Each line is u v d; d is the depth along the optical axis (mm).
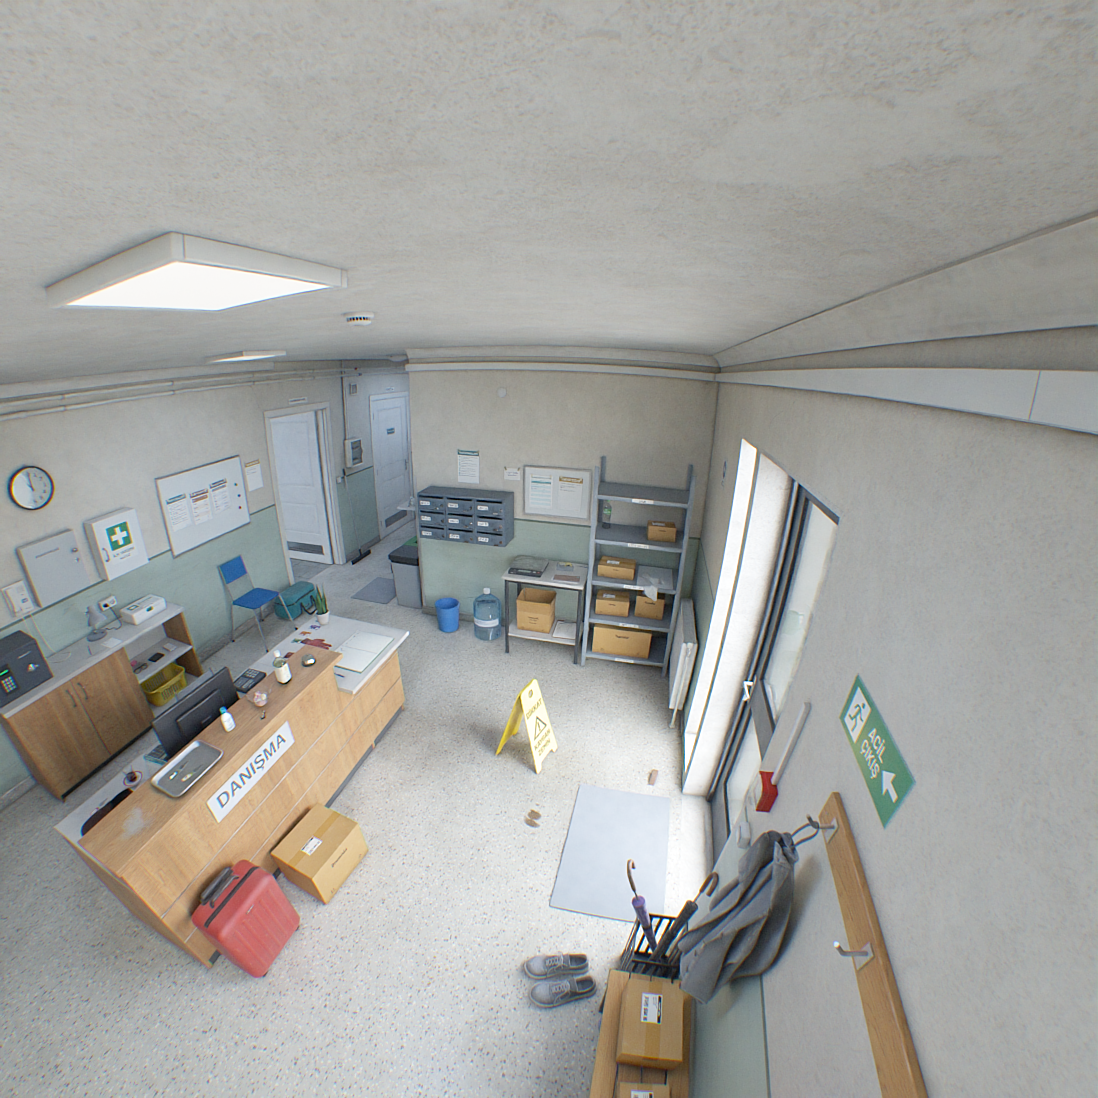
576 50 200
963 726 476
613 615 3978
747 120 256
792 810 1002
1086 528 319
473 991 1618
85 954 1384
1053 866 284
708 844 2380
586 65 214
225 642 4056
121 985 1319
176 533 3395
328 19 161
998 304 416
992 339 460
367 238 591
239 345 2063
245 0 137
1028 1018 247
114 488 2767
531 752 3123
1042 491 383
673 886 2143
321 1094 1145
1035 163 203
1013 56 130
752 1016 830
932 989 375
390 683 3190
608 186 417
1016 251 333
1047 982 245
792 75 196
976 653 477
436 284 993
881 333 761
